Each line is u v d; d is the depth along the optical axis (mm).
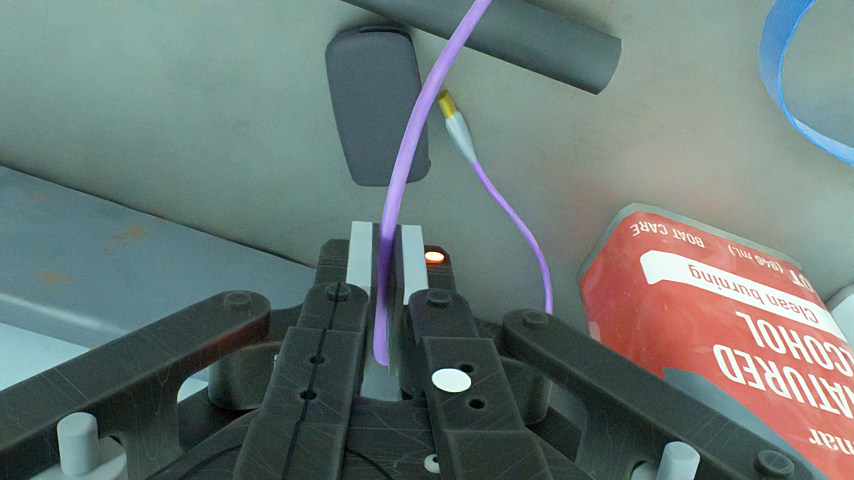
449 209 355
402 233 175
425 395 120
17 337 310
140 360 115
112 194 356
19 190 337
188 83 320
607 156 336
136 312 309
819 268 371
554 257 371
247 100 324
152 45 310
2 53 314
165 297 322
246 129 332
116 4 300
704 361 267
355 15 300
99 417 106
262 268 361
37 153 343
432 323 135
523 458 92
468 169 342
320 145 336
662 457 110
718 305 301
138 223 351
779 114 321
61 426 99
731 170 339
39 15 304
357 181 324
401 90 299
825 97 316
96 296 308
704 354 271
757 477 104
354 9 298
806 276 374
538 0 294
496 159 338
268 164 343
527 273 378
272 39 307
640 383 123
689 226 349
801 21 297
